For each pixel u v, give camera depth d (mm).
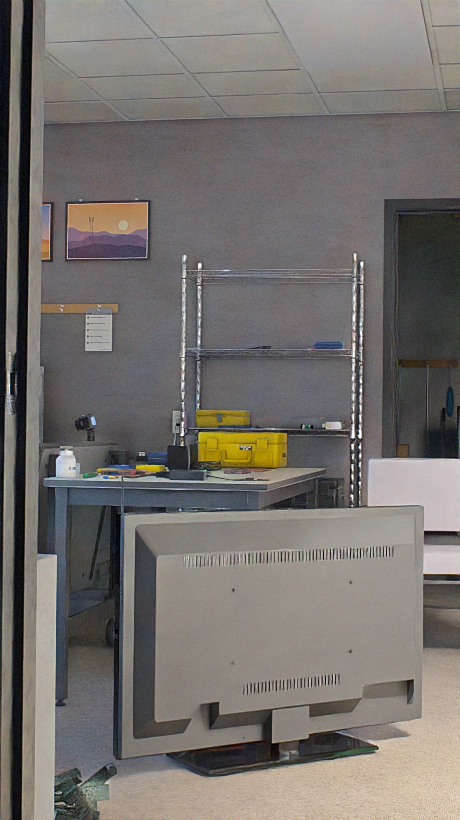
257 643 3806
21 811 1781
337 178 7271
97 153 7525
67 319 7542
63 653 4592
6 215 1748
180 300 7423
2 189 1750
